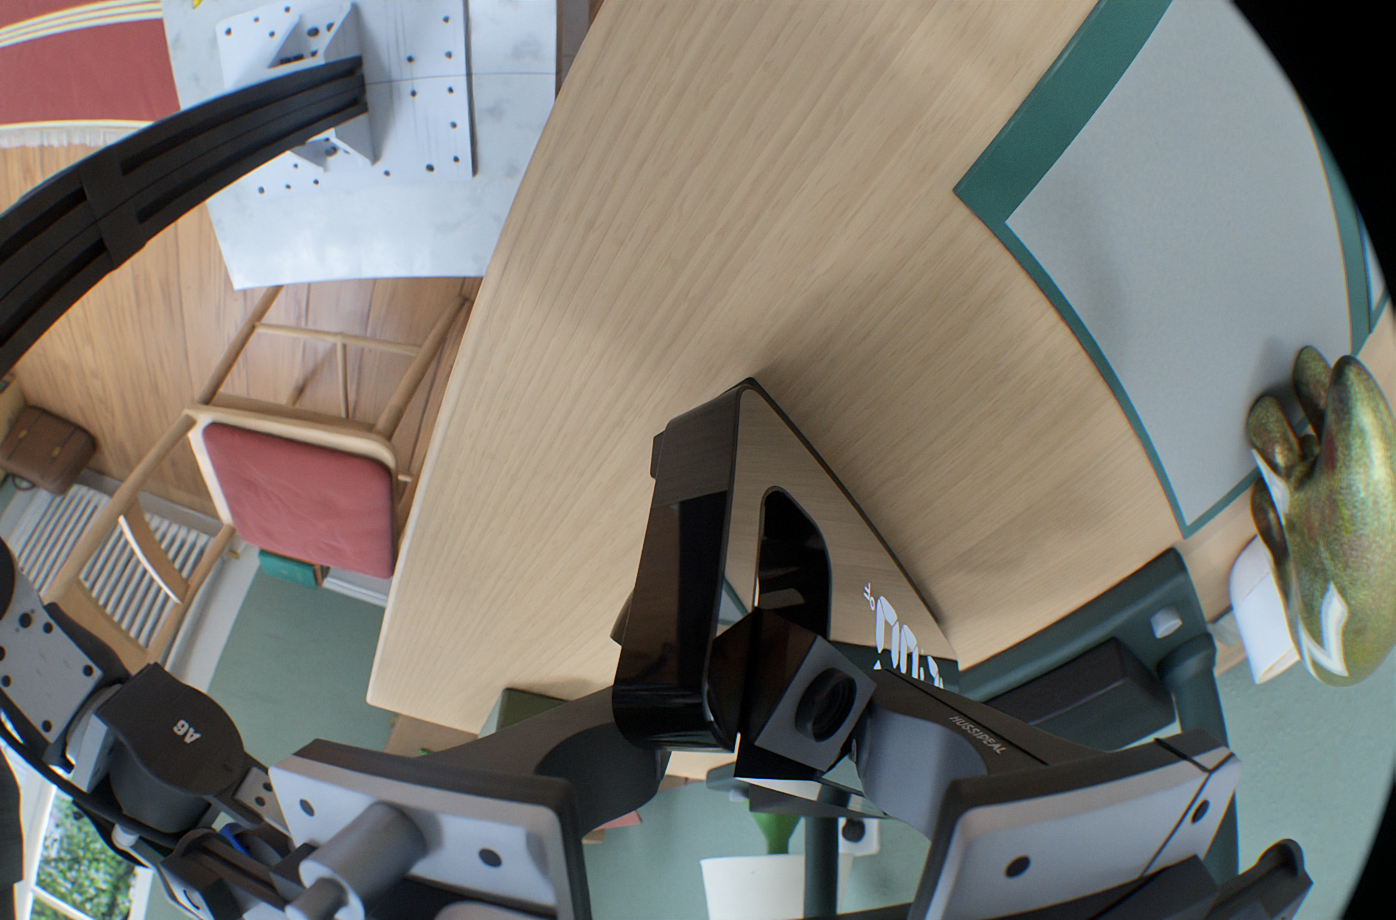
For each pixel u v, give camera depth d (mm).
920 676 147
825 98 67
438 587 228
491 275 111
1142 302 68
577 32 499
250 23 267
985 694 220
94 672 178
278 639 1651
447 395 143
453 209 457
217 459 794
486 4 284
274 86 235
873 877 619
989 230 77
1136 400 90
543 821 51
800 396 125
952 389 112
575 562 199
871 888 612
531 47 318
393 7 277
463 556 205
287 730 1516
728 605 82
